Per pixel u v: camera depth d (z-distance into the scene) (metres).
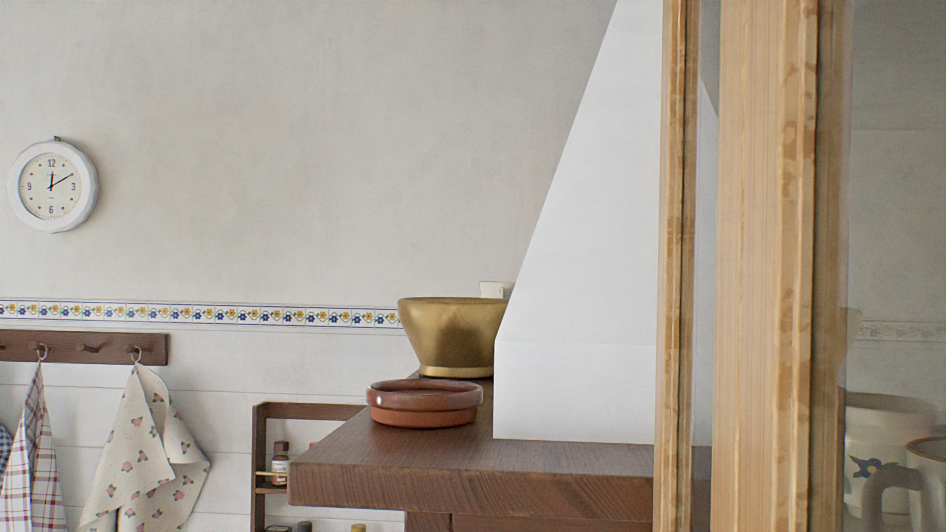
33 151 2.326
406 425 0.759
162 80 2.330
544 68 2.235
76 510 2.352
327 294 2.291
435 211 2.263
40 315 2.355
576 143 0.791
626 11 0.842
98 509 2.208
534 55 2.237
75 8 2.351
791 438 0.237
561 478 0.611
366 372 2.276
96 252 2.350
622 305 0.728
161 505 2.289
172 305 2.321
